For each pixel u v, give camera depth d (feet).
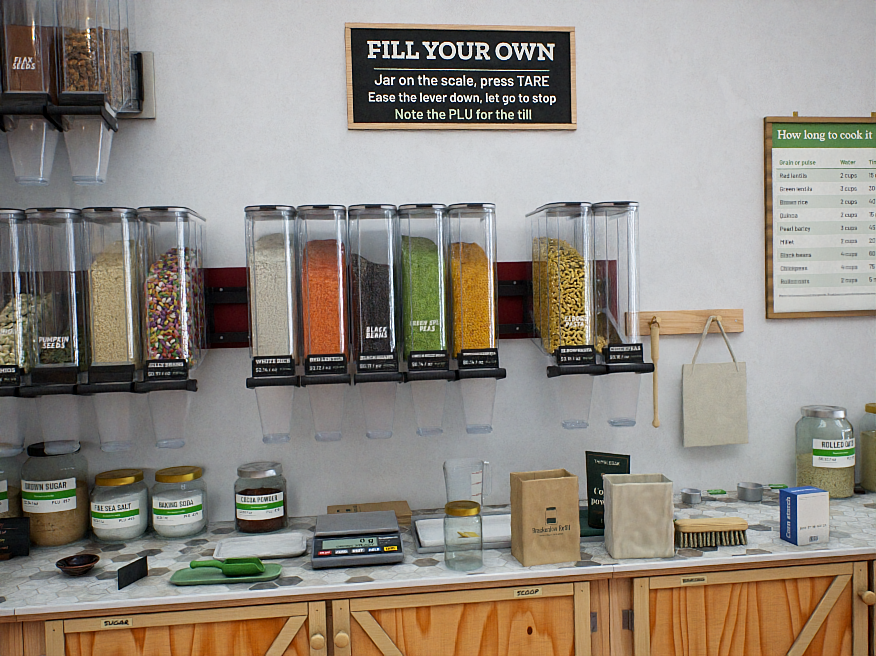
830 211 7.564
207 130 6.836
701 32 7.368
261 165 6.904
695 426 7.312
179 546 6.266
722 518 6.022
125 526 6.380
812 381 7.634
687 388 7.290
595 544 6.042
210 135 6.841
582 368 6.109
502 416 7.258
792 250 7.529
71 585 5.446
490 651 5.522
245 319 6.871
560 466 7.345
